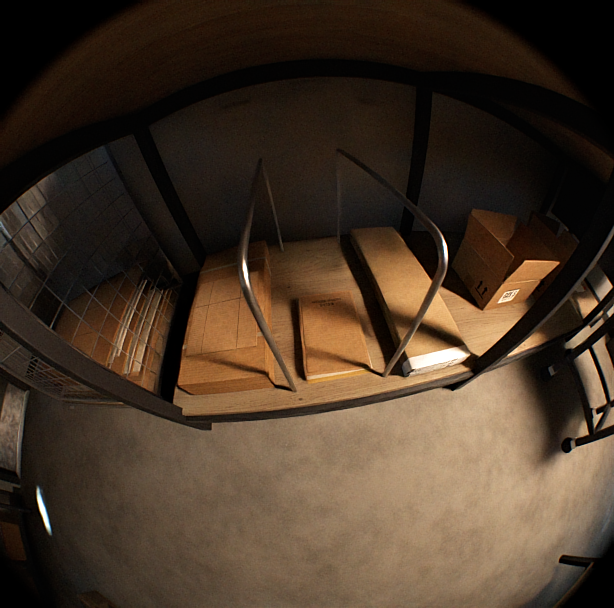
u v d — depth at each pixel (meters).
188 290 0.979
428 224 0.207
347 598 0.308
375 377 0.511
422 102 0.310
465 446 0.513
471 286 0.590
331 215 0.798
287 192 0.693
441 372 0.488
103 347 0.521
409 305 0.540
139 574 0.317
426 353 0.464
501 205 0.659
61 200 0.387
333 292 0.634
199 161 0.525
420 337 0.487
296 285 0.701
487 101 0.211
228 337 0.512
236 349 0.497
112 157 0.359
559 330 0.454
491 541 0.293
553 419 0.432
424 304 0.264
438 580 0.275
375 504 0.483
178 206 0.585
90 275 0.781
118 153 0.378
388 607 0.256
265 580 0.370
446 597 0.215
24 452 0.543
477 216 0.484
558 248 0.349
